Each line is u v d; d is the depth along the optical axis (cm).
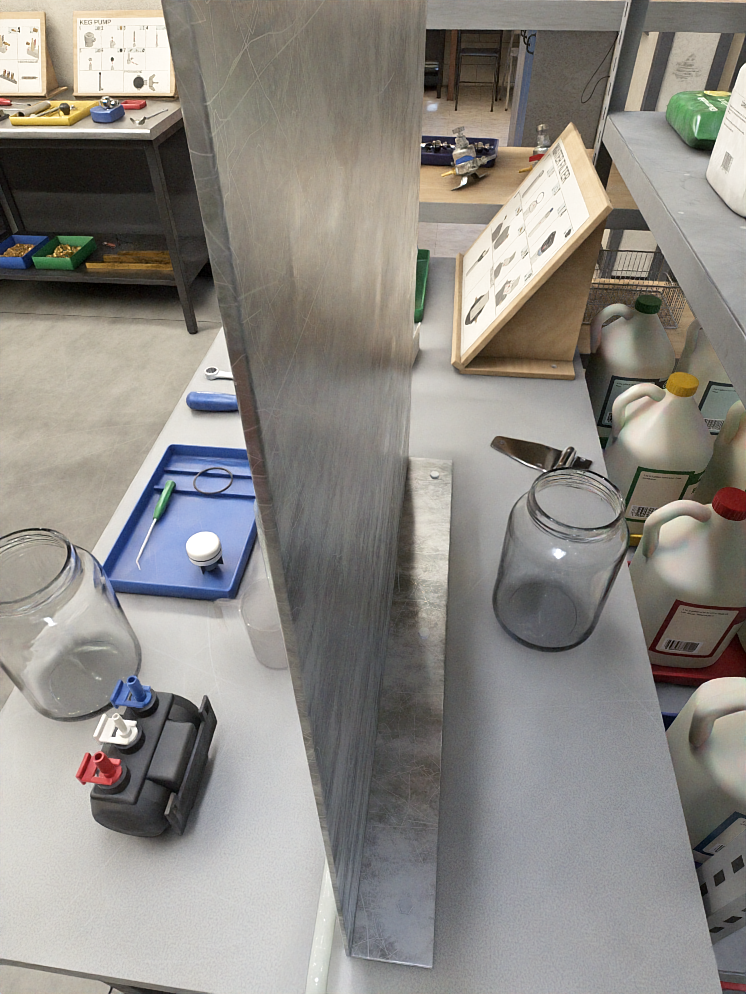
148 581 77.2
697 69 254.3
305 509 17.5
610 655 69.3
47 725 64.1
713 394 121.8
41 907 52.4
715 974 48.5
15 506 216.1
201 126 8.6
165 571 78.3
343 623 28.4
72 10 265.9
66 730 63.7
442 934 50.8
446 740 62.6
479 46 661.0
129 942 50.6
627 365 119.9
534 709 64.8
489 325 105.1
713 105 93.4
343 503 25.3
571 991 47.9
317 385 17.9
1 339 299.1
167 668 68.8
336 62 17.0
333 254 18.8
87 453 236.3
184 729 56.0
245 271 10.7
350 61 19.2
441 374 110.1
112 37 263.1
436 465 92.0
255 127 10.6
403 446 74.6
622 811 57.4
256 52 10.3
